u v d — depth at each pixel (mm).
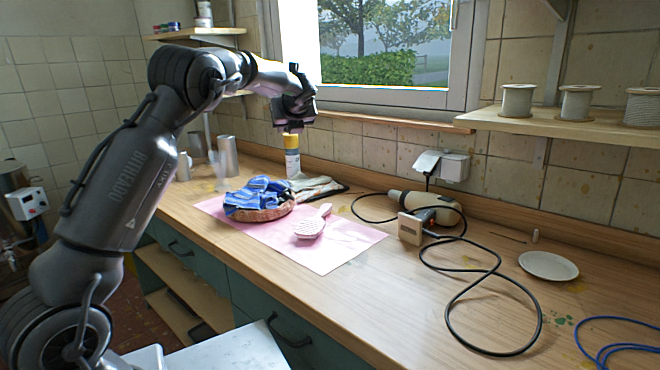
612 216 844
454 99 1063
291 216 1132
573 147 858
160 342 1871
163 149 385
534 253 850
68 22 2169
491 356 591
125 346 1853
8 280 2239
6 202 1763
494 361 581
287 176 1410
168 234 1341
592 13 763
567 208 906
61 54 2178
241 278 988
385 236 984
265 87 557
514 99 727
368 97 1284
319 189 1265
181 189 1417
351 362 725
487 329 647
